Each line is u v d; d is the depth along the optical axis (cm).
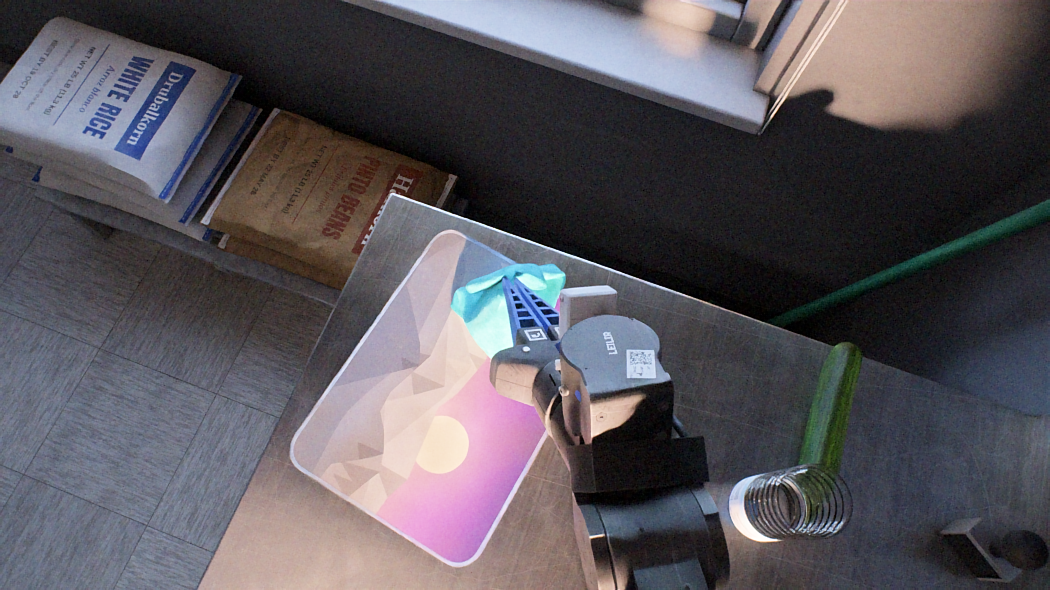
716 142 112.4
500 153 139.3
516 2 102.7
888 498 68.2
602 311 45.5
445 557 64.1
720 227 135.4
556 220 157.3
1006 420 71.7
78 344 159.1
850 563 65.8
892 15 80.1
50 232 168.9
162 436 152.6
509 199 156.1
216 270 167.4
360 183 133.8
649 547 34.6
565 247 167.5
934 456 69.9
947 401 72.1
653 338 39.7
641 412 36.8
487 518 65.5
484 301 67.0
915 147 97.7
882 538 66.8
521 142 132.9
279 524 64.6
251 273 146.4
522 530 65.5
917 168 101.4
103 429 152.5
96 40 131.3
